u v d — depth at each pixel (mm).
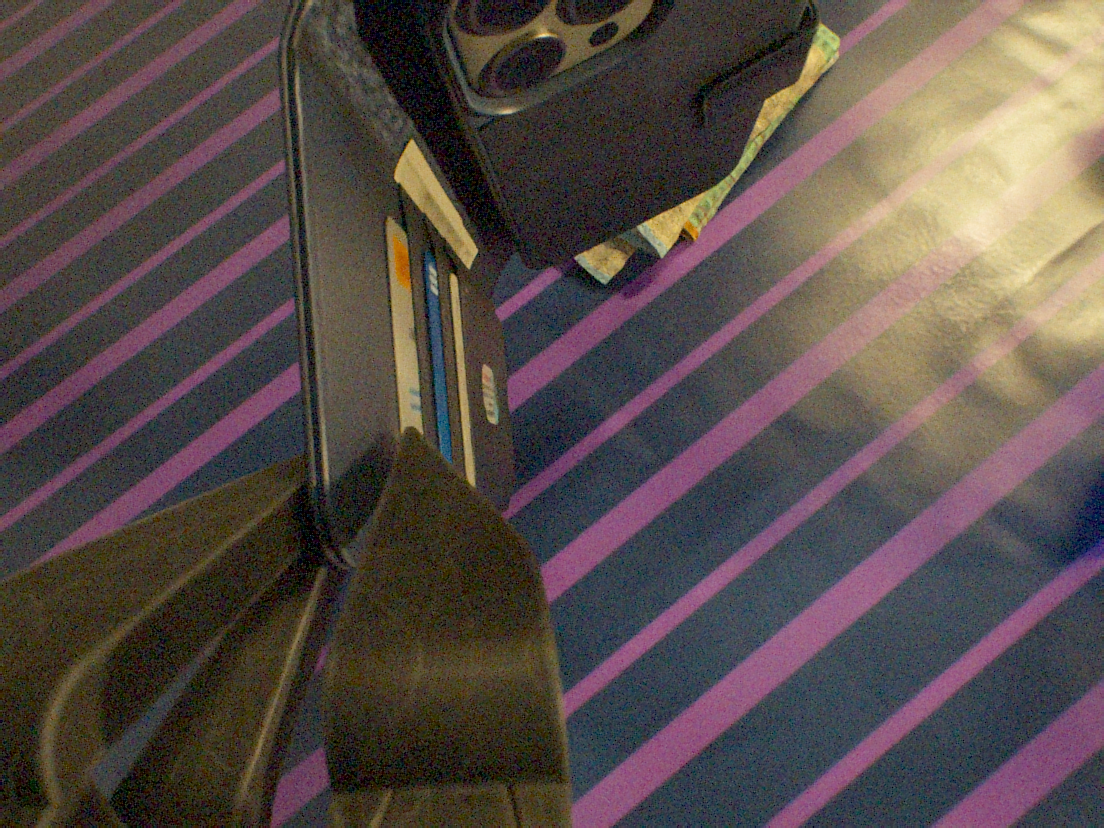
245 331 386
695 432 326
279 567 98
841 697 283
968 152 344
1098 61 347
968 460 302
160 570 79
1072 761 264
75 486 375
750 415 324
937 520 297
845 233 343
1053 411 302
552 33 133
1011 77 352
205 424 372
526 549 78
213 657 102
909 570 293
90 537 364
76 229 430
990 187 337
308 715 317
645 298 351
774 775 279
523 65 138
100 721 64
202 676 100
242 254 402
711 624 299
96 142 449
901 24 373
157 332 396
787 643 292
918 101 357
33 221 437
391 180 149
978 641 281
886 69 366
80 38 481
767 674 290
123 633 67
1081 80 346
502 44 131
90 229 428
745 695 289
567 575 316
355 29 120
